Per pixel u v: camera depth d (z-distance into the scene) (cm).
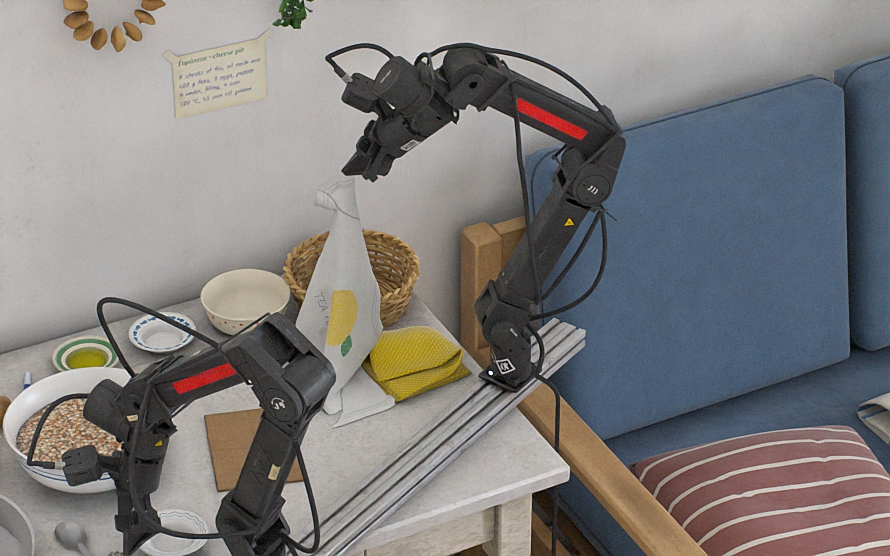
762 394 421.7
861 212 417.0
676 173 393.3
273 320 295.8
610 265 393.3
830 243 413.6
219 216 374.5
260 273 375.3
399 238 394.1
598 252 391.2
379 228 391.0
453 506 337.3
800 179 405.9
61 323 370.7
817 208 409.6
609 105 401.0
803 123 402.2
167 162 364.7
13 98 346.4
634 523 366.1
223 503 309.4
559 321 369.3
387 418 353.6
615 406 403.7
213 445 347.7
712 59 406.6
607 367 400.4
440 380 359.3
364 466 344.3
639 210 391.9
